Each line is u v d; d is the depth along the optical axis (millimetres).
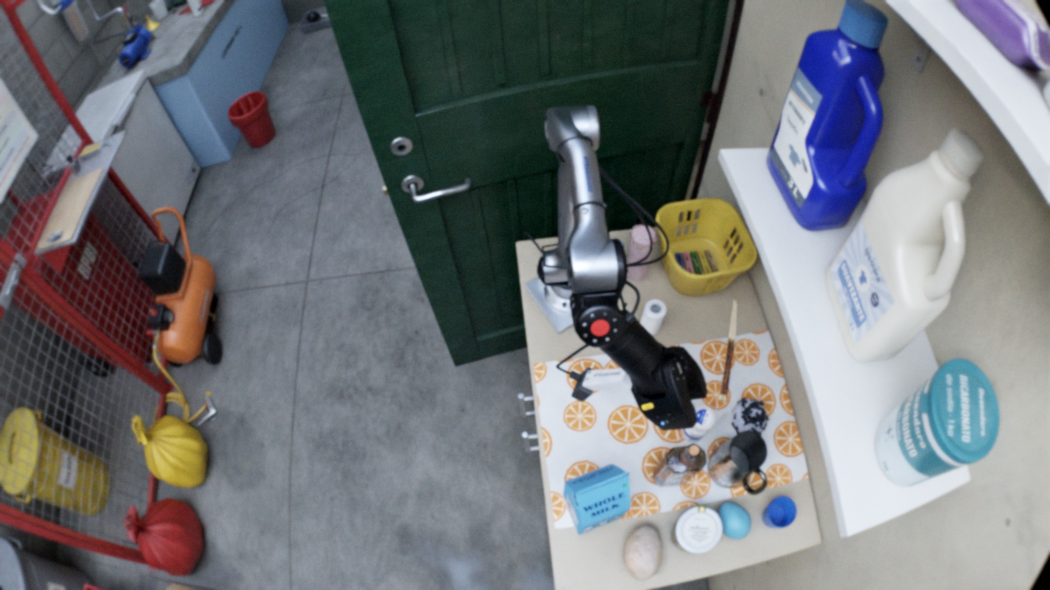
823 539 817
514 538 1677
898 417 438
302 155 2767
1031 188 324
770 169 685
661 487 915
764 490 888
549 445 976
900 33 486
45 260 1290
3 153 1023
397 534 1700
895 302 438
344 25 814
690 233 1187
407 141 1079
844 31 454
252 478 1817
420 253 1410
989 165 387
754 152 723
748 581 1187
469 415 1929
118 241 2059
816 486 864
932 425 365
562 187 843
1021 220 348
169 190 2416
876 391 513
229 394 2017
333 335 2143
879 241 458
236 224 2533
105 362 2006
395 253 2345
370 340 2120
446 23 886
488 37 941
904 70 503
